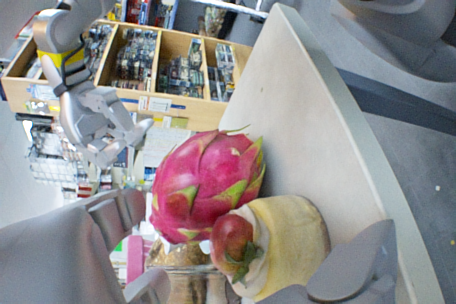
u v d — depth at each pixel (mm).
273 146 238
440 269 666
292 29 225
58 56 300
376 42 302
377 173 136
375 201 126
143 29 1962
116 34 1899
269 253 146
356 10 204
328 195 162
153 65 1707
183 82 1917
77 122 330
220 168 197
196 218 191
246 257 145
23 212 2903
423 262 107
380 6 167
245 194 203
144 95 1517
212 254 158
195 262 373
